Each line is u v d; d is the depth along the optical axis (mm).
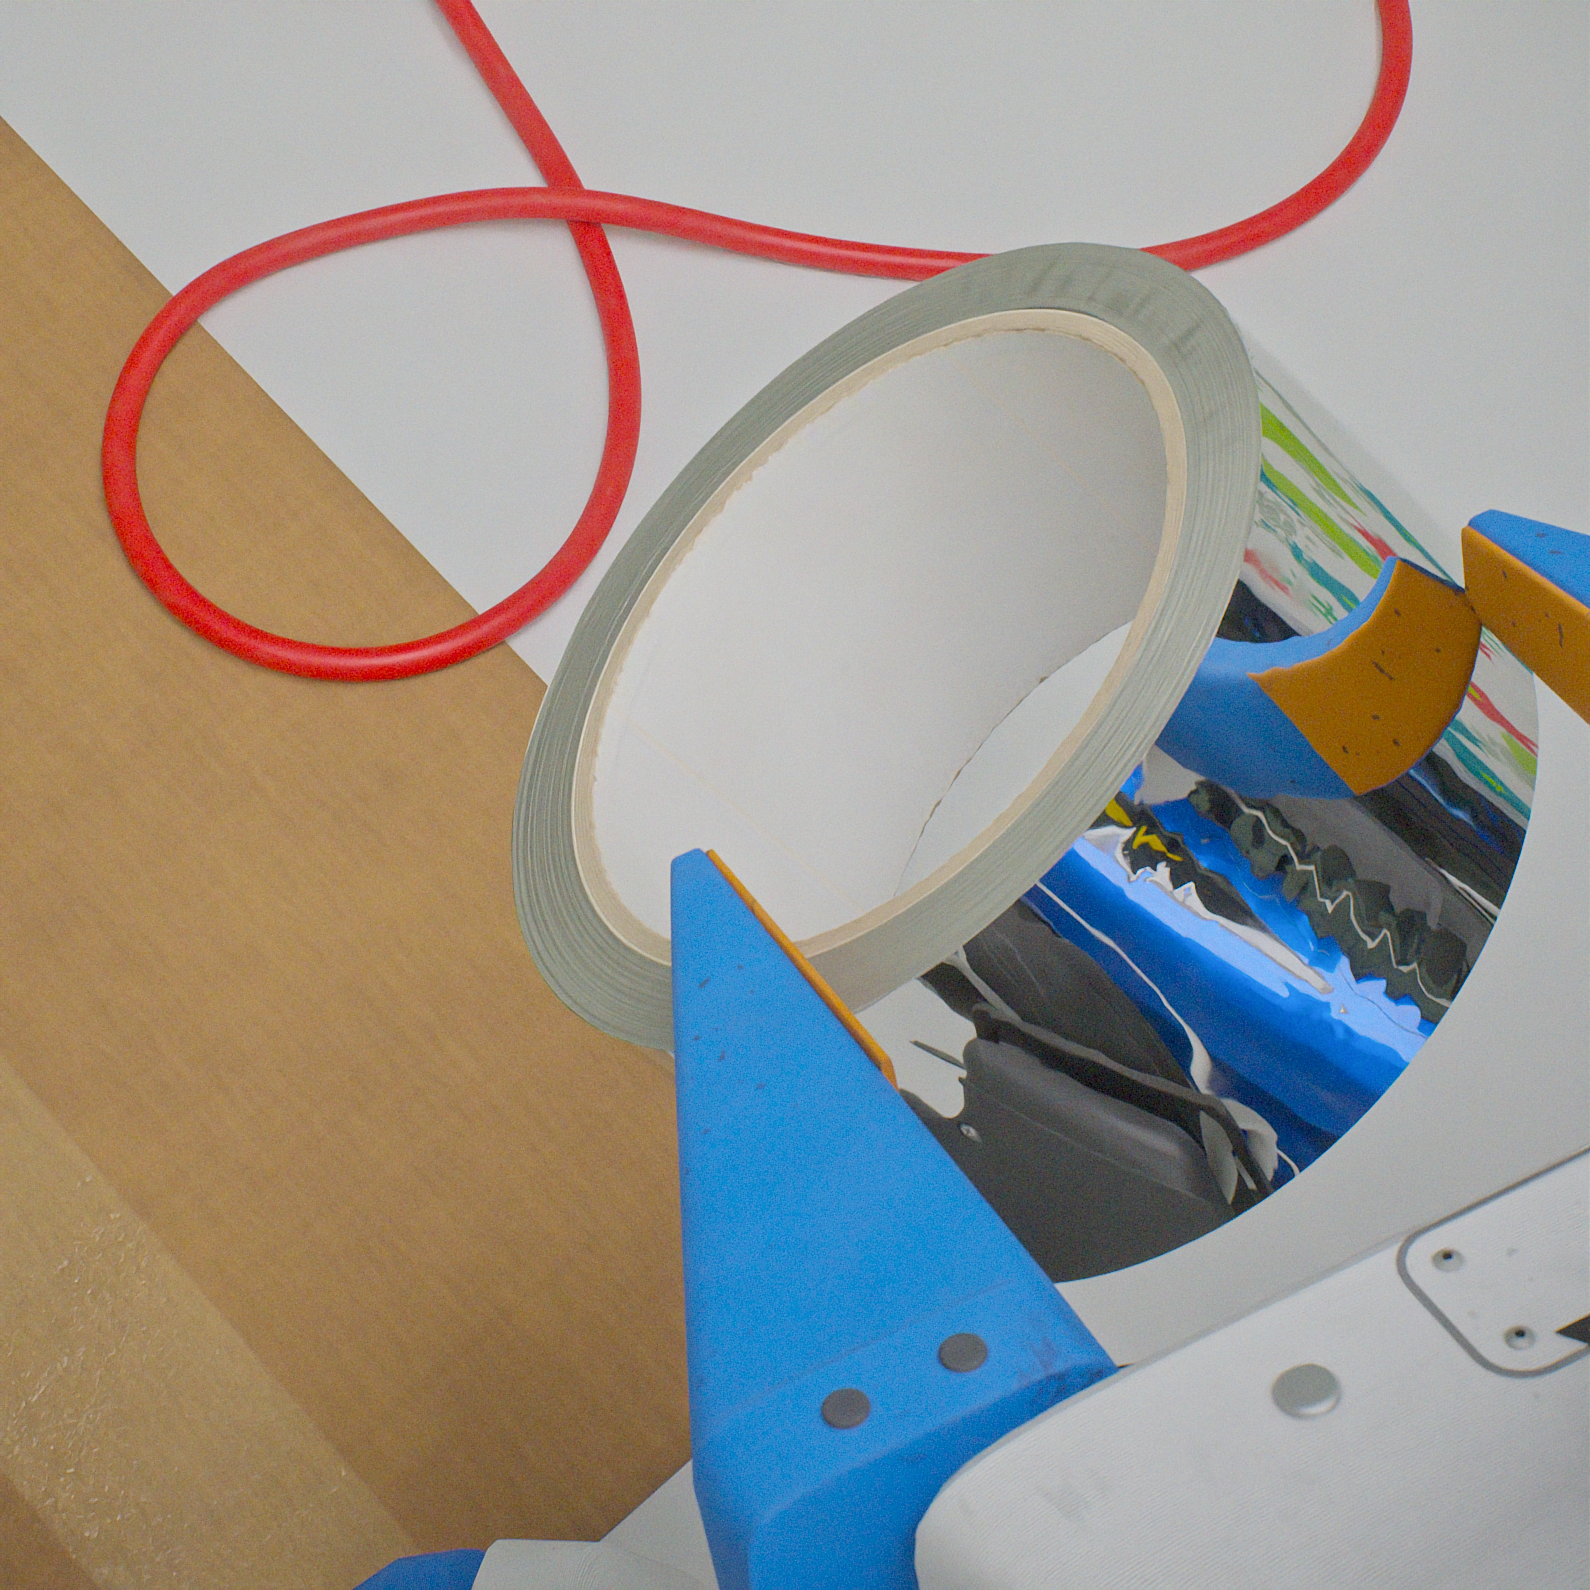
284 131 836
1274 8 876
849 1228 354
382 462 795
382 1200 709
